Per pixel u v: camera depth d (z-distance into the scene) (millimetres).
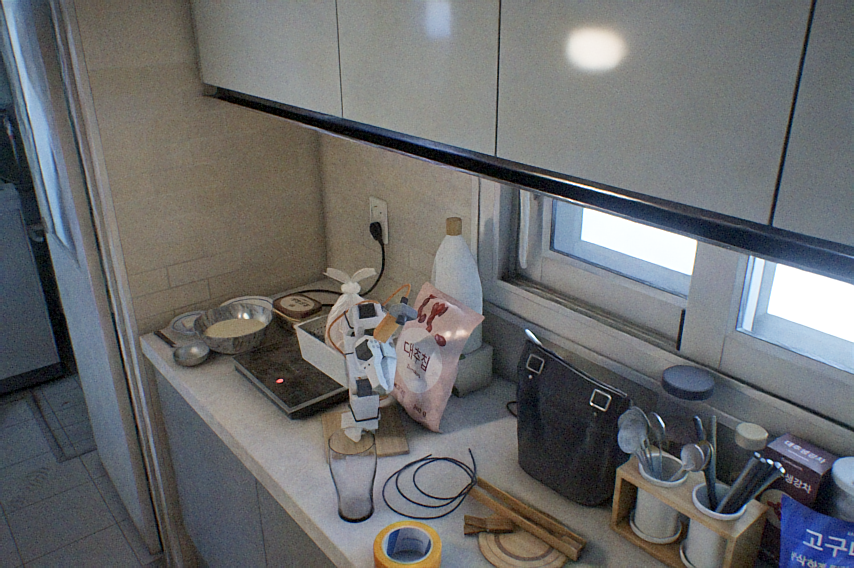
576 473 1247
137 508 2297
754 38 701
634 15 798
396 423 1501
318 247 2200
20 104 2158
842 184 673
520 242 1553
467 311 1469
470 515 1259
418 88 1130
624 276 1424
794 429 1141
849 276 701
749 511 1077
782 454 1076
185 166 1856
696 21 743
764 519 1090
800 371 1125
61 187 2032
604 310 1494
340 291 2160
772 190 727
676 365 1241
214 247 1980
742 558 1078
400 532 1167
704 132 768
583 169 912
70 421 3068
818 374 1103
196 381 1688
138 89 1724
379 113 1232
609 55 837
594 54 853
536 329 1548
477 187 1579
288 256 2142
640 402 1378
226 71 1672
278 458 1414
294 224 2120
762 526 1094
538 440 1305
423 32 1086
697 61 754
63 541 2406
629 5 799
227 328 1857
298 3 1345
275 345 1758
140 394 2014
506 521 1216
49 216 2301
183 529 2209
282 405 1514
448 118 1093
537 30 911
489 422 1519
